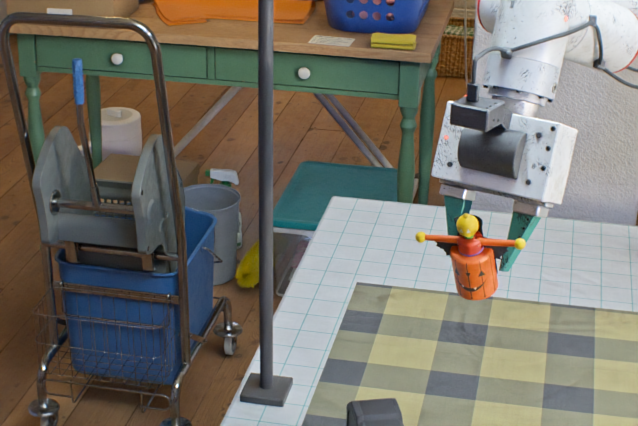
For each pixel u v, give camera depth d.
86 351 2.805
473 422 1.604
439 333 1.813
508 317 1.859
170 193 2.534
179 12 3.271
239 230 3.482
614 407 1.639
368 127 4.660
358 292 1.924
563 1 1.286
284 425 1.593
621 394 1.668
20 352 3.142
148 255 2.621
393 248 2.068
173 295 2.683
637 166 3.417
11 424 2.848
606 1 1.362
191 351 2.787
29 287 3.463
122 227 2.575
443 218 2.179
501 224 2.161
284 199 3.453
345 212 2.195
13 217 3.884
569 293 1.933
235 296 3.440
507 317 1.859
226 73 3.176
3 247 3.690
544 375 1.711
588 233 2.133
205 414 2.908
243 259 3.517
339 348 1.770
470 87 1.233
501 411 1.628
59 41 3.235
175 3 3.357
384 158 4.023
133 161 3.768
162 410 2.693
